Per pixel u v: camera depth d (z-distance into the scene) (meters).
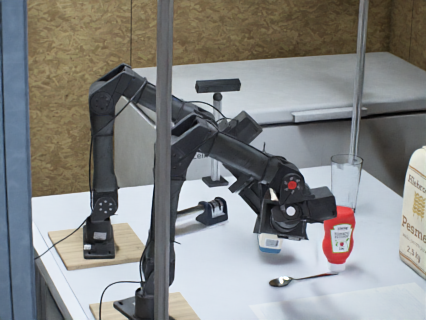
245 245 2.781
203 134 2.202
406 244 2.666
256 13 4.110
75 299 2.484
